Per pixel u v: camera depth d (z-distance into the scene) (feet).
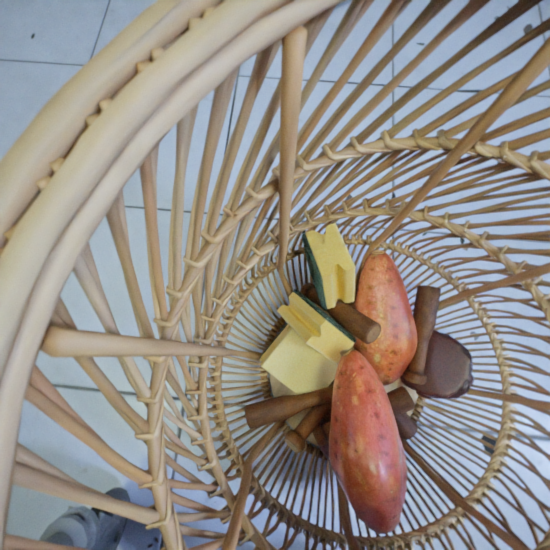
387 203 1.037
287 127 0.475
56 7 2.202
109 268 1.686
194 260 0.644
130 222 1.756
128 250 0.404
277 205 0.835
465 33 2.091
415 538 1.055
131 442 1.459
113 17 2.170
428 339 1.320
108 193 0.273
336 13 2.154
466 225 1.014
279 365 1.300
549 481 0.926
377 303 1.244
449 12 2.143
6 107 1.978
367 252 1.359
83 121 0.266
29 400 0.294
